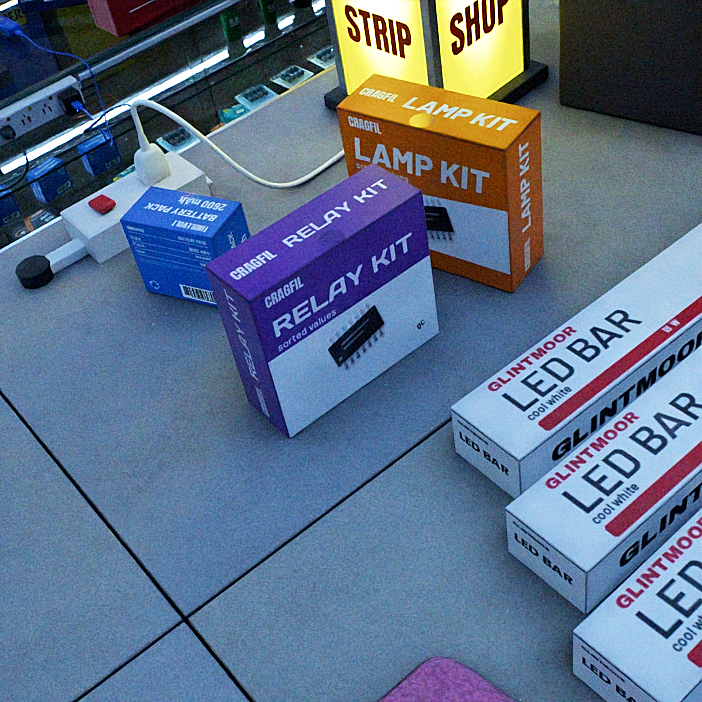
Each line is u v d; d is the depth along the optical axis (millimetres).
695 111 853
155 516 672
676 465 581
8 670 607
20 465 723
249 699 583
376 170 682
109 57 2134
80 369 784
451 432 682
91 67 2119
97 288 851
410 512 642
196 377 757
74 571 651
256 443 702
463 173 713
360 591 607
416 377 722
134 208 792
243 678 580
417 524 634
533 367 651
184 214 776
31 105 2045
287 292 626
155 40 2172
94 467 710
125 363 780
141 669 594
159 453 710
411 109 728
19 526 684
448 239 769
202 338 787
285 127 979
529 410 626
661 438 596
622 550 560
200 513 667
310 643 588
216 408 732
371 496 655
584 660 529
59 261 870
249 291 615
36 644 617
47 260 867
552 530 563
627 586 532
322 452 687
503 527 623
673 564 537
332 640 587
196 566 639
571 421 617
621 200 823
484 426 623
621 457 591
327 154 936
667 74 846
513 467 613
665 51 833
